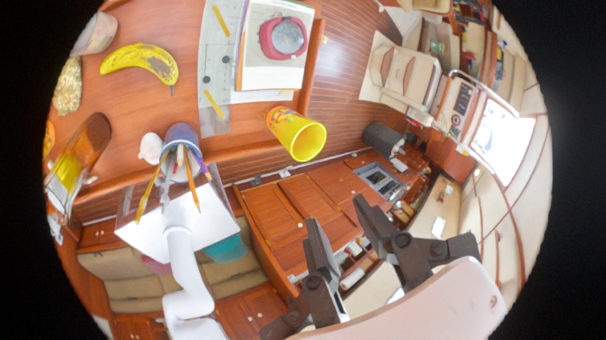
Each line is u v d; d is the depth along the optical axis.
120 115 0.149
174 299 0.245
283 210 1.232
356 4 0.832
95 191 0.135
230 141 0.340
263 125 0.366
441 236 1.256
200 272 1.021
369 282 0.970
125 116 0.159
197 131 0.279
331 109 1.496
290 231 1.087
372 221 0.079
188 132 0.226
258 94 0.310
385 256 0.073
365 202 0.092
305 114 0.377
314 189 1.477
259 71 0.251
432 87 1.286
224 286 1.010
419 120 1.438
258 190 1.347
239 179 1.373
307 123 0.273
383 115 2.150
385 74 1.360
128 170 0.207
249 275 1.160
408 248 0.058
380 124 2.038
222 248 0.945
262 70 0.253
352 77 1.380
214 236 0.580
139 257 0.629
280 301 1.033
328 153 1.896
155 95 0.184
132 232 0.314
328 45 1.033
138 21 0.074
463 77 1.674
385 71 1.331
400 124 2.770
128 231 0.300
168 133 0.214
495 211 0.590
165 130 0.233
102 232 0.496
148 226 0.354
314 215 1.240
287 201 1.306
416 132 2.980
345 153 2.121
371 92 1.677
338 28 0.956
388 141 1.778
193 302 0.262
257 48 0.220
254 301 0.993
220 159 0.318
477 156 1.150
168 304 0.221
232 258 1.014
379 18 1.021
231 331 0.706
